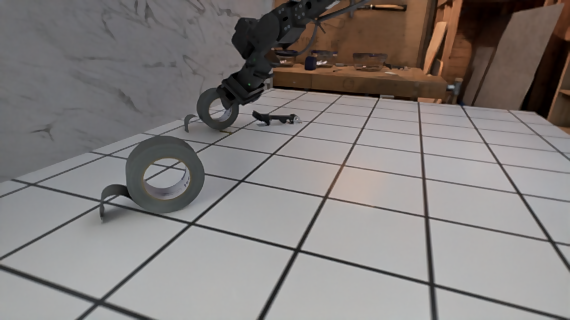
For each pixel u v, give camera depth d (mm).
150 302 310
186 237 406
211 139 764
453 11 3080
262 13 1313
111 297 314
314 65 1719
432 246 406
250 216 456
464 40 4441
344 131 862
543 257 394
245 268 357
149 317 294
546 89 2958
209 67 1020
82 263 357
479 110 1156
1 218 434
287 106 1122
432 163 667
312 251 388
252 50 760
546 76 2928
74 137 631
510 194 548
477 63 3844
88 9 619
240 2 1138
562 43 2823
